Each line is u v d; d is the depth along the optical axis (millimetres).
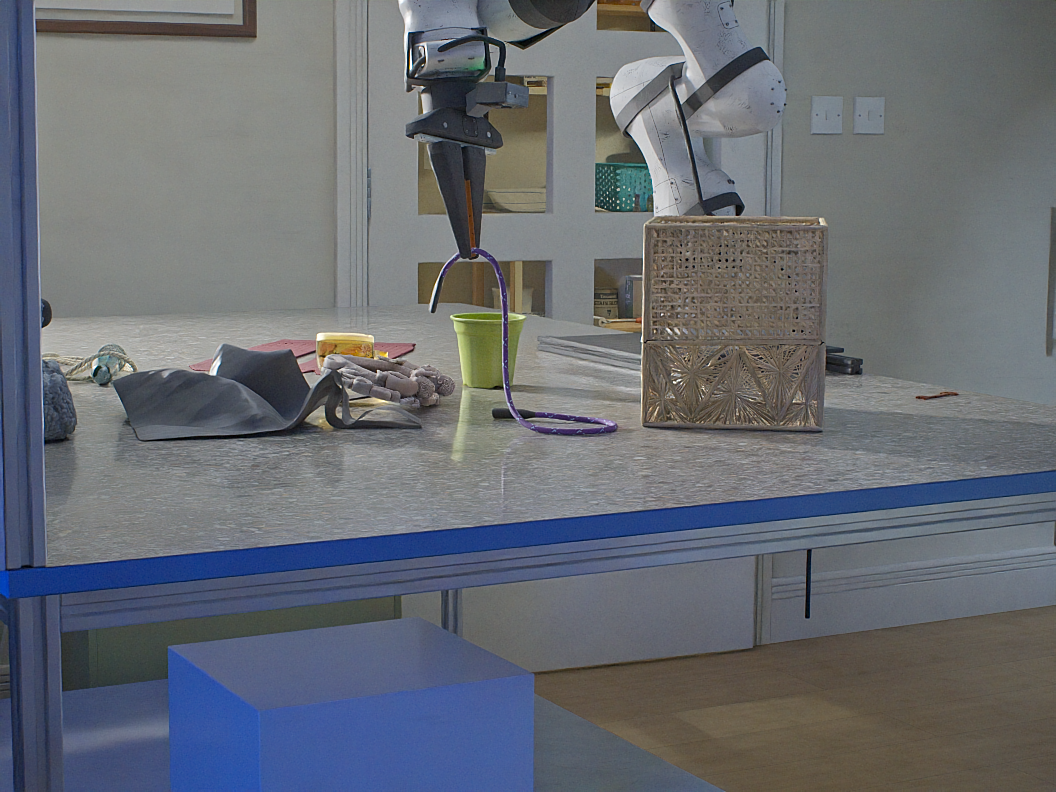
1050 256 4948
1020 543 5010
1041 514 1886
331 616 3713
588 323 4324
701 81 2631
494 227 4210
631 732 3963
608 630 4433
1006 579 4979
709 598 4526
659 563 1686
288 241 4024
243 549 1496
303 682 2595
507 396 2125
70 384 2455
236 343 2946
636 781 2950
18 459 1413
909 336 4773
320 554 1526
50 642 1443
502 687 2626
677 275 2306
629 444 2012
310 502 1684
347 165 4043
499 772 2639
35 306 1400
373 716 2541
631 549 1679
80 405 2268
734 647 4568
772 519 1724
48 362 2117
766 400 2109
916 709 4132
